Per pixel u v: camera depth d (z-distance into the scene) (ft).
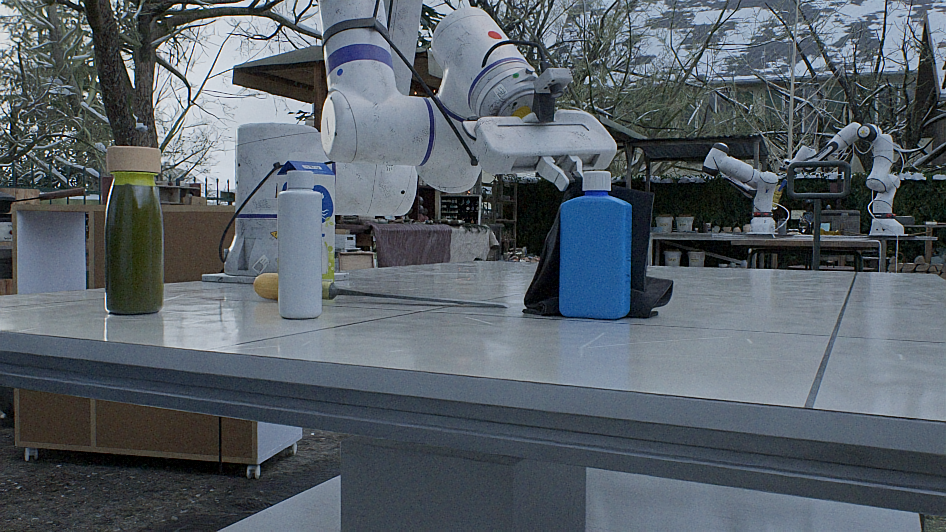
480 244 27.754
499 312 3.464
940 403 1.714
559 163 3.499
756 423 1.701
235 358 2.291
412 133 3.835
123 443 9.007
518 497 3.335
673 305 3.862
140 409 8.946
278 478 8.793
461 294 4.372
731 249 43.330
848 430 1.627
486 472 3.321
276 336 2.645
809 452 1.690
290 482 8.660
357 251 21.337
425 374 2.033
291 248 3.111
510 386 1.936
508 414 1.977
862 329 2.992
